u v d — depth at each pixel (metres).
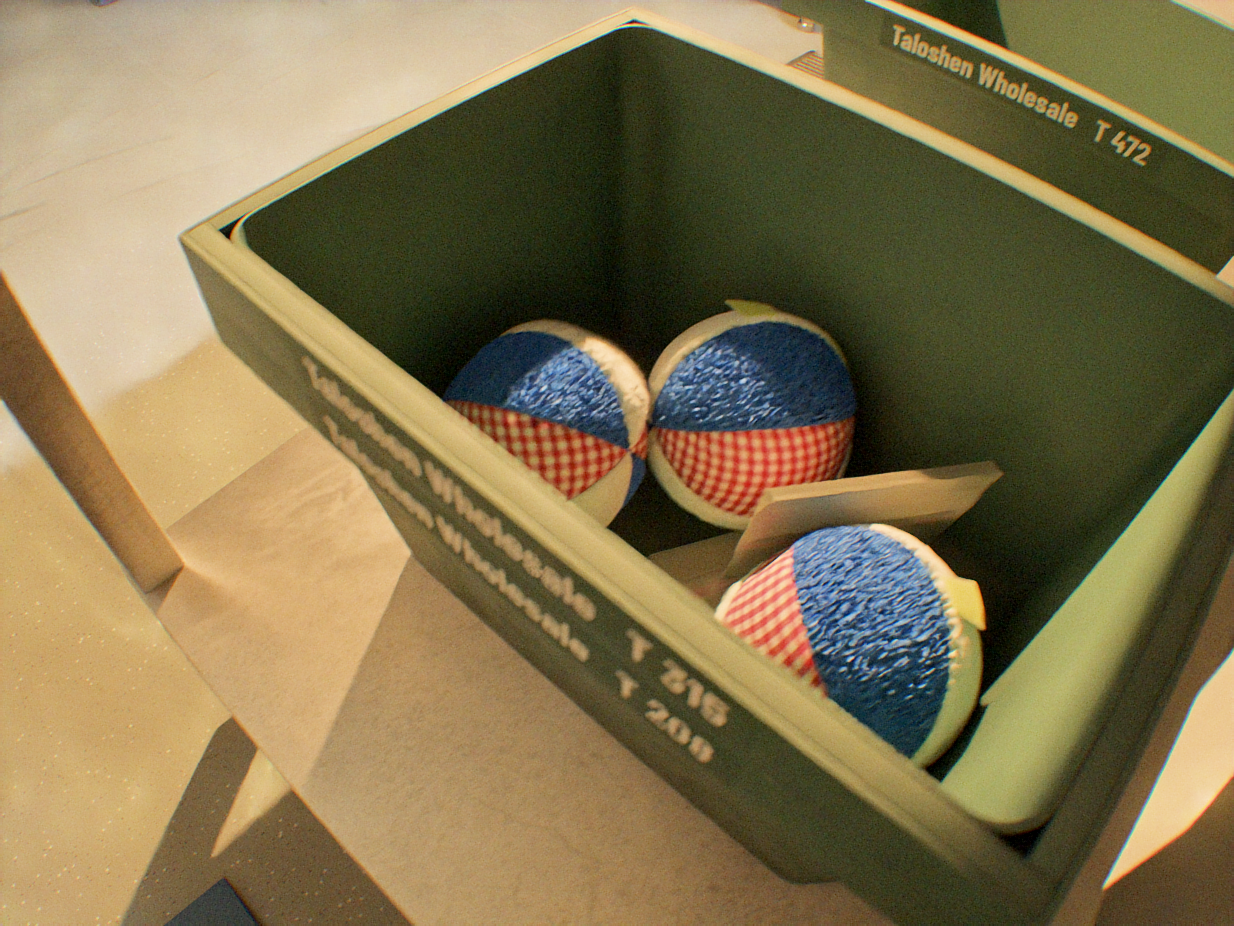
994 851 0.201
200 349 0.984
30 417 0.402
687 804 0.456
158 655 0.743
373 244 0.420
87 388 0.948
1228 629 0.536
